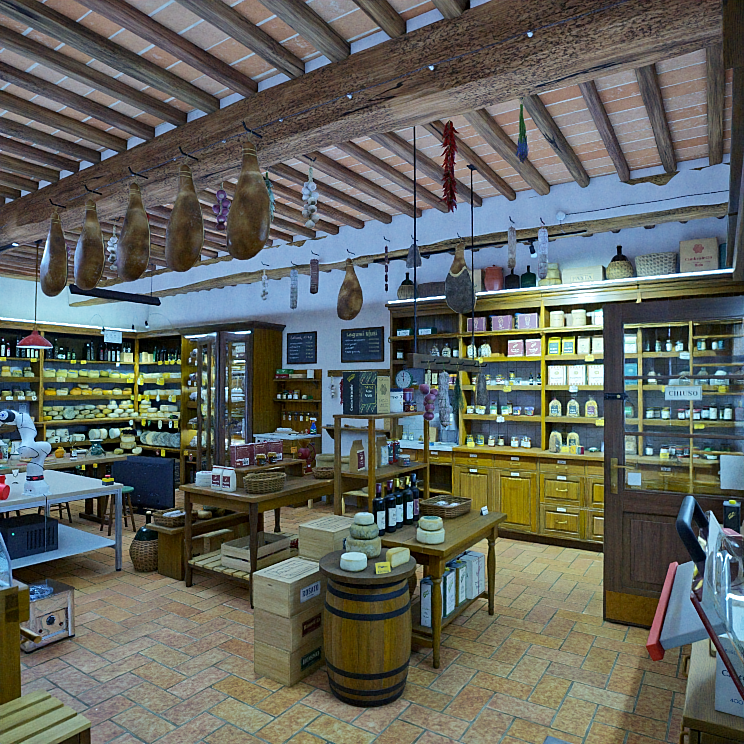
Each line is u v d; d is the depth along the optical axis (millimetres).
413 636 2999
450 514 3519
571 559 4792
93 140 3346
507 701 2599
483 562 3611
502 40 2060
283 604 2768
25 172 3792
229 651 3108
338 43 2425
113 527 5850
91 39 2368
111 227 5314
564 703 2571
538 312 5764
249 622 3506
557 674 2844
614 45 1932
